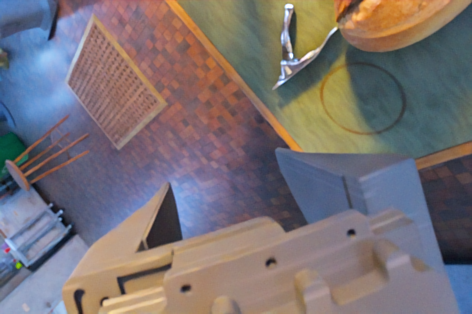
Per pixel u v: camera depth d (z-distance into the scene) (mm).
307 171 123
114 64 2120
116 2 1843
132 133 2402
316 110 405
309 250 67
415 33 236
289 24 372
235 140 1792
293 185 145
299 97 411
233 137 1790
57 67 2672
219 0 414
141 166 2583
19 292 4326
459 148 318
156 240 101
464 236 1240
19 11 2123
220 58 459
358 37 274
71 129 3107
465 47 276
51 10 2250
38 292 4448
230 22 420
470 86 287
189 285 65
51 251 5207
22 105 3728
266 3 378
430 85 309
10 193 5294
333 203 105
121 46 2004
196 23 454
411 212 87
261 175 1801
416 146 346
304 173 126
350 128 387
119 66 2098
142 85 2042
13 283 4688
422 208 87
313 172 117
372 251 67
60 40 2433
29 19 2203
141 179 2697
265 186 1825
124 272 75
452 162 1138
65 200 4584
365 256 67
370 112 362
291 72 383
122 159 2730
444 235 1292
